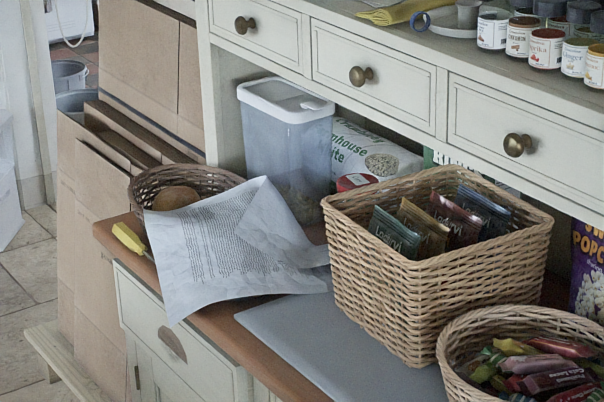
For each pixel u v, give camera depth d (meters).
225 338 1.756
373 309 1.685
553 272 1.896
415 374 1.633
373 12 1.675
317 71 1.797
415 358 1.628
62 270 3.260
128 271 2.043
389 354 1.681
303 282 1.867
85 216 3.011
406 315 1.677
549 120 1.392
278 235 1.967
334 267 1.786
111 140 2.939
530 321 1.605
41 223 4.209
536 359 1.498
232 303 1.843
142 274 1.973
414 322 1.689
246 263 1.870
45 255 3.983
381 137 2.120
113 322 2.953
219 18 2.022
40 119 4.212
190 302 1.819
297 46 1.827
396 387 1.604
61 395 3.226
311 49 1.800
